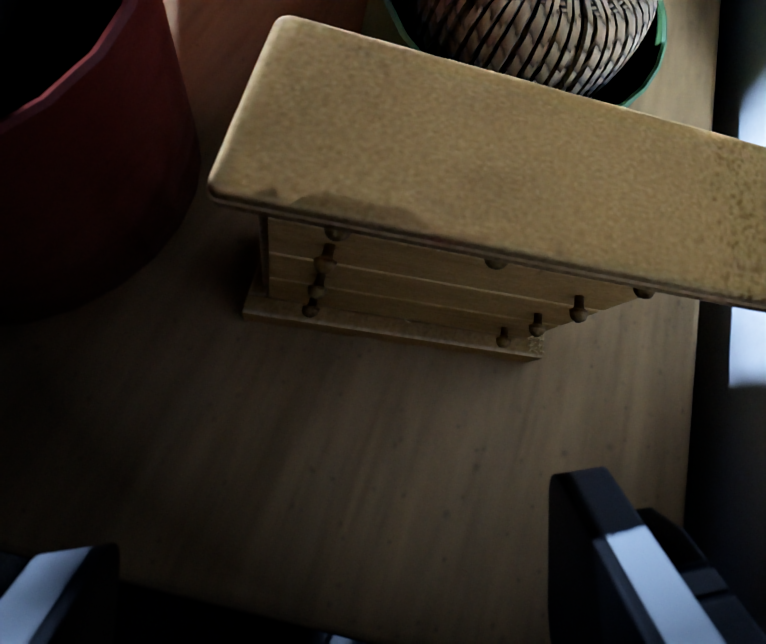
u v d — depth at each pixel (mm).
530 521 158
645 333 195
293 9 208
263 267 133
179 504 136
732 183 92
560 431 172
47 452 132
